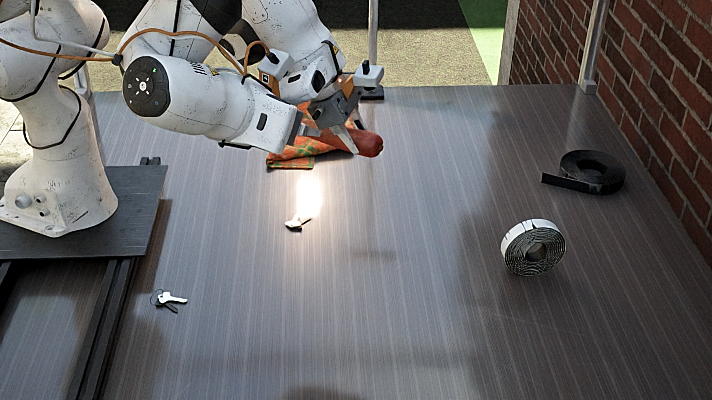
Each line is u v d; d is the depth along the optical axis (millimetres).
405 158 1742
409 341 1284
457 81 3866
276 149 981
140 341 1280
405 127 1854
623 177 1636
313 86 1078
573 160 1692
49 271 1421
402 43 4230
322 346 1274
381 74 1123
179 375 1221
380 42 4239
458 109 1928
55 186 1399
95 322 1258
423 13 4577
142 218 1476
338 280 1406
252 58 1136
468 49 4173
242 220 1551
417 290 1386
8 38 1220
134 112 909
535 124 1870
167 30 937
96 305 1290
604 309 1350
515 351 1268
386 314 1336
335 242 1496
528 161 1736
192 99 905
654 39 1991
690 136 1807
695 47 1776
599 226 1543
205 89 918
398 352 1264
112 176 1592
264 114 980
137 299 1362
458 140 1807
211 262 1445
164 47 946
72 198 1416
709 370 1237
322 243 1493
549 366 1242
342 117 1138
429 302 1361
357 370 1232
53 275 1412
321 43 1099
